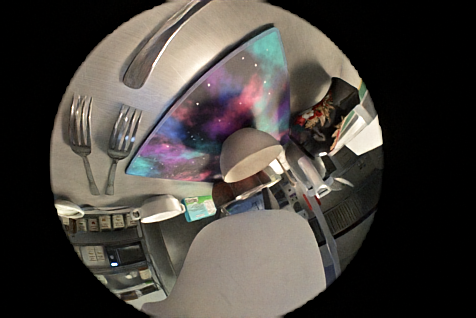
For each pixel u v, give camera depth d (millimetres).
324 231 642
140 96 76
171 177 204
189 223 1483
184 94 89
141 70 57
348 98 98
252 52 73
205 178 275
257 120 160
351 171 1506
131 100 74
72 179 93
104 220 985
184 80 81
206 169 234
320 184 205
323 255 987
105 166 114
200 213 372
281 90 122
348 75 97
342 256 761
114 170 125
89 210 167
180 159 168
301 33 57
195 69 76
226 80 91
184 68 73
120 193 182
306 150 172
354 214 1160
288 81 112
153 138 114
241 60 77
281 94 129
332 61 90
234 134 159
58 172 68
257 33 60
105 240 1053
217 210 88
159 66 63
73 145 59
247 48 69
